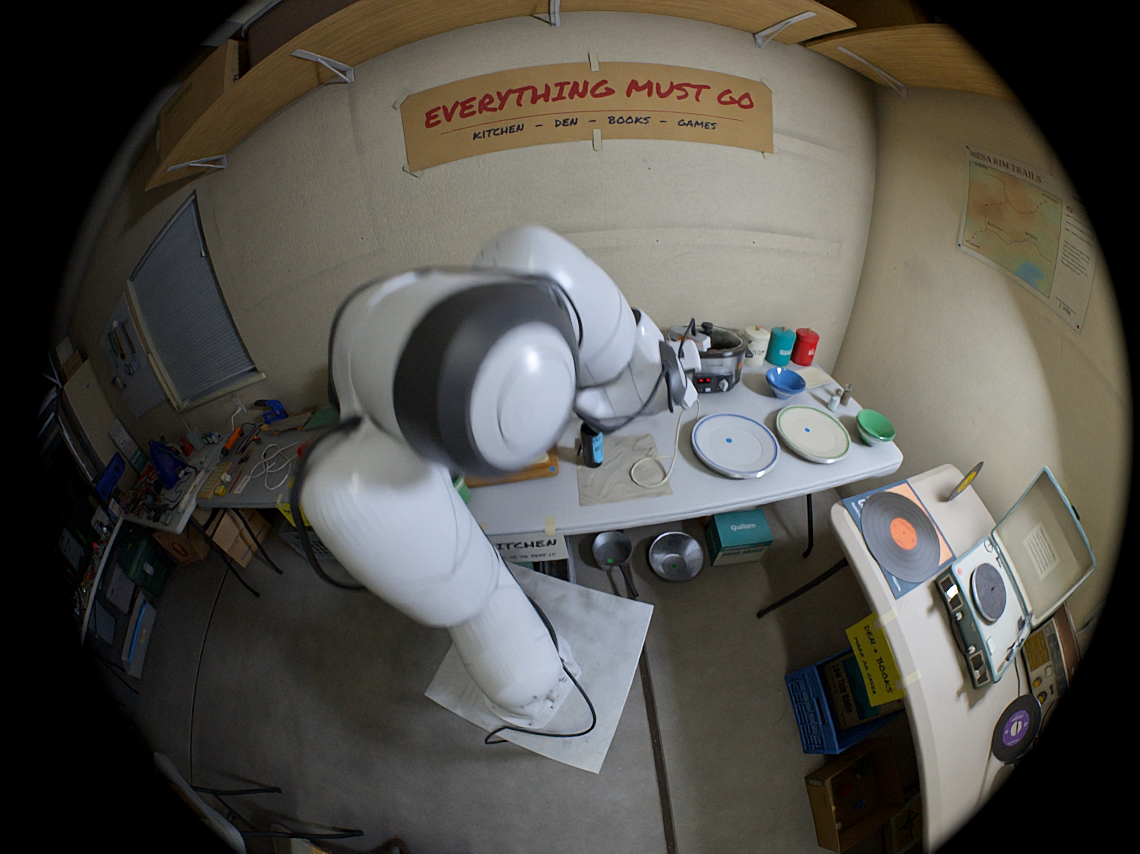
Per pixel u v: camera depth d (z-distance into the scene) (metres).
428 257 1.022
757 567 1.323
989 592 0.310
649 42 0.558
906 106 0.405
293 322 1.066
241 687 0.755
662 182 0.922
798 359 1.218
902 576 0.513
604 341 0.276
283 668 0.937
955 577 0.400
